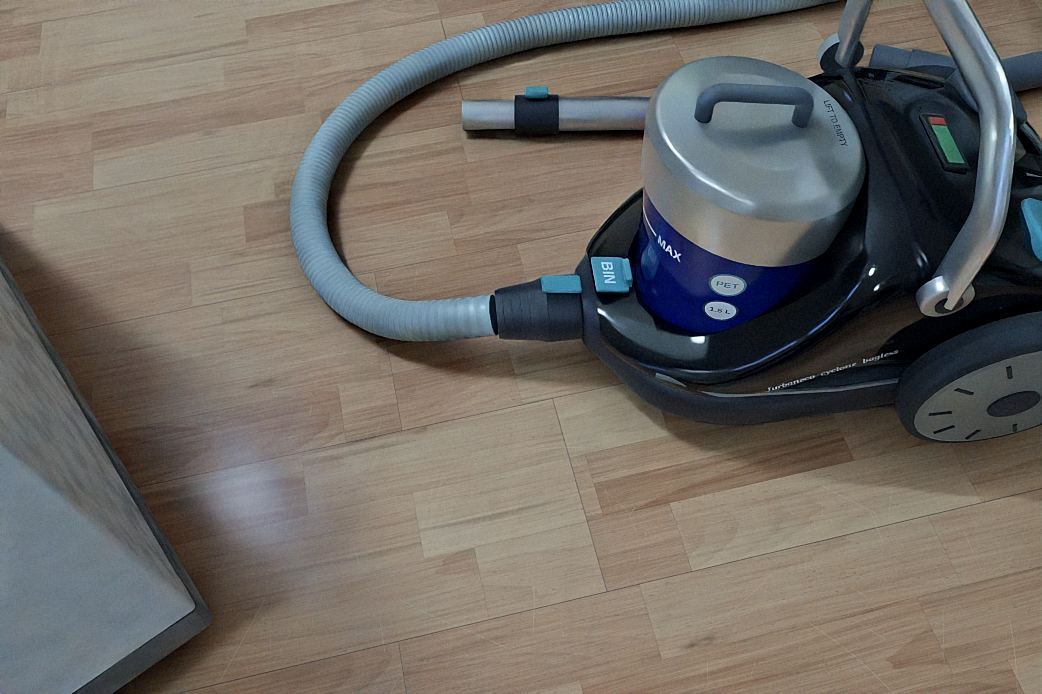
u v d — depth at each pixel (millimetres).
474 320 829
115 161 1043
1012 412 758
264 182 1019
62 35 1164
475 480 819
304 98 1090
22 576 481
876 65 1062
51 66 1133
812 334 703
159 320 922
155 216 997
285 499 814
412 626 751
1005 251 671
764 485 809
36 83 1117
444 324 837
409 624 752
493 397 864
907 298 670
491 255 955
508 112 1019
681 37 1130
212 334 912
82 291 945
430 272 946
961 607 747
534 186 1005
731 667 727
